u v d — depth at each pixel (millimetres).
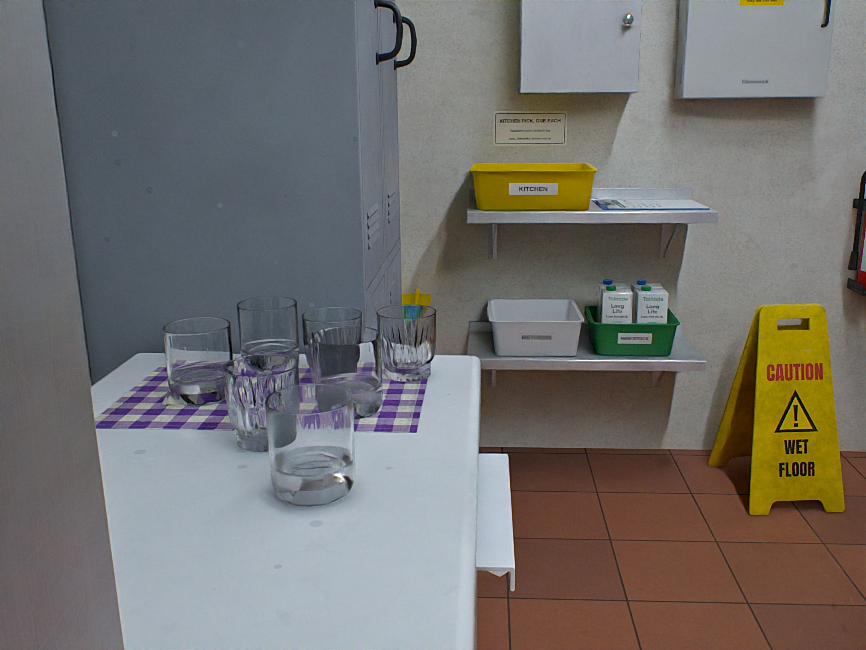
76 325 281
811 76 2519
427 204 2800
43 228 260
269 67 1192
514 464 2873
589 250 2811
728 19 2490
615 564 2251
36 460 257
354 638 598
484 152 2744
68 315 276
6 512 241
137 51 1196
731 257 2791
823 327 2513
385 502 800
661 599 2091
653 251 2800
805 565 2236
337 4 1164
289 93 1200
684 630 1968
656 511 2537
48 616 264
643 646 1912
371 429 974
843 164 2691
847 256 2769
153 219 1261
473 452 918
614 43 2490
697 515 2510
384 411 1030
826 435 2513
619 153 2721
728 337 2865
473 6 2626
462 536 737
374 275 1391
